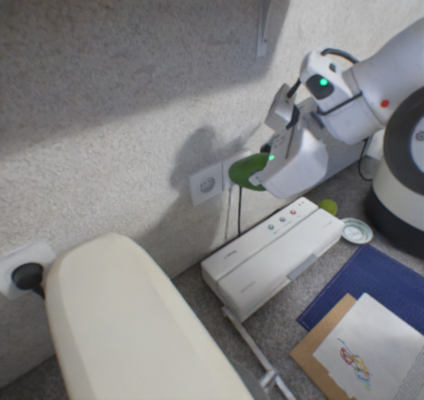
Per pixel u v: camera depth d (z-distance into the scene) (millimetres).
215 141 537
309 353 545
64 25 298
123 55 351
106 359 231
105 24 322
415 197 643
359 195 929
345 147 963
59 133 350
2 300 417
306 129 348
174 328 251
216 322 597
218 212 667
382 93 293
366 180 980
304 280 677
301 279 679
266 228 712
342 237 785
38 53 296
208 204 625
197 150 518
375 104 299
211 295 646
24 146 332
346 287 659
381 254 735
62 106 336
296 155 320
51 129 341
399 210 691
